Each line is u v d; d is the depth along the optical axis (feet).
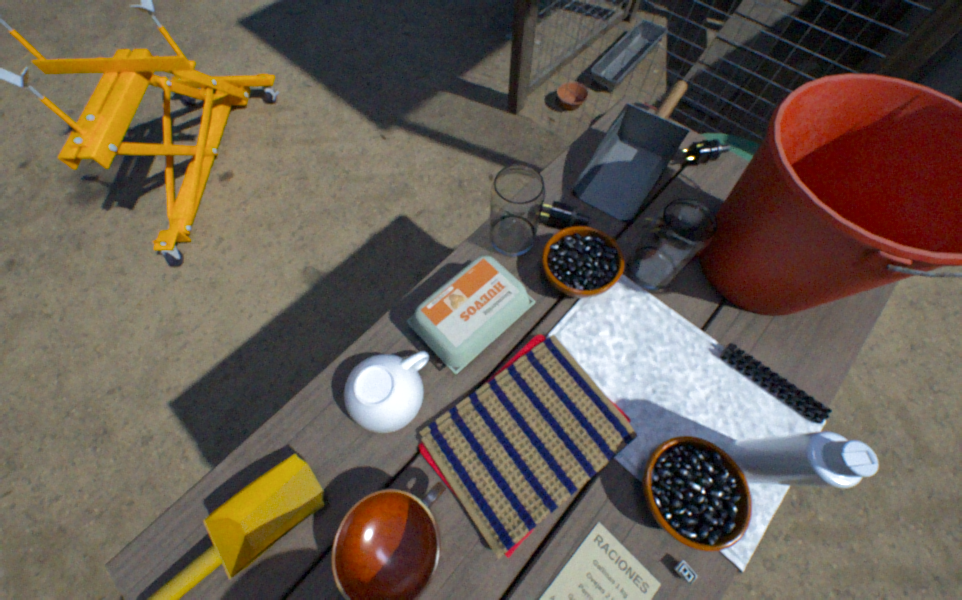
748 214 1.544
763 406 1.691
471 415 1.654
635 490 1.573
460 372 1.778
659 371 1.757
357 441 1.660
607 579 1.448
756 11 5.741
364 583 1.383
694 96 6.043
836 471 1.127
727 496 1.439
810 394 1.723
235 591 1.448
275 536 1.472
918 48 2.746
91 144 3.823
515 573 1.464
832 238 1.276
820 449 1.169
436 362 1.798
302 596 1.440
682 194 2.180
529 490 1.535
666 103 2.206
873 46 6.186
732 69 5.856
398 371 1.584
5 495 3.952
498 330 1.708
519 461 1.578
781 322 1.863
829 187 1.818
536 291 1.942
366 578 1.403
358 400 1.519
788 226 1.377
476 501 1.521
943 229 1.460
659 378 1.744
